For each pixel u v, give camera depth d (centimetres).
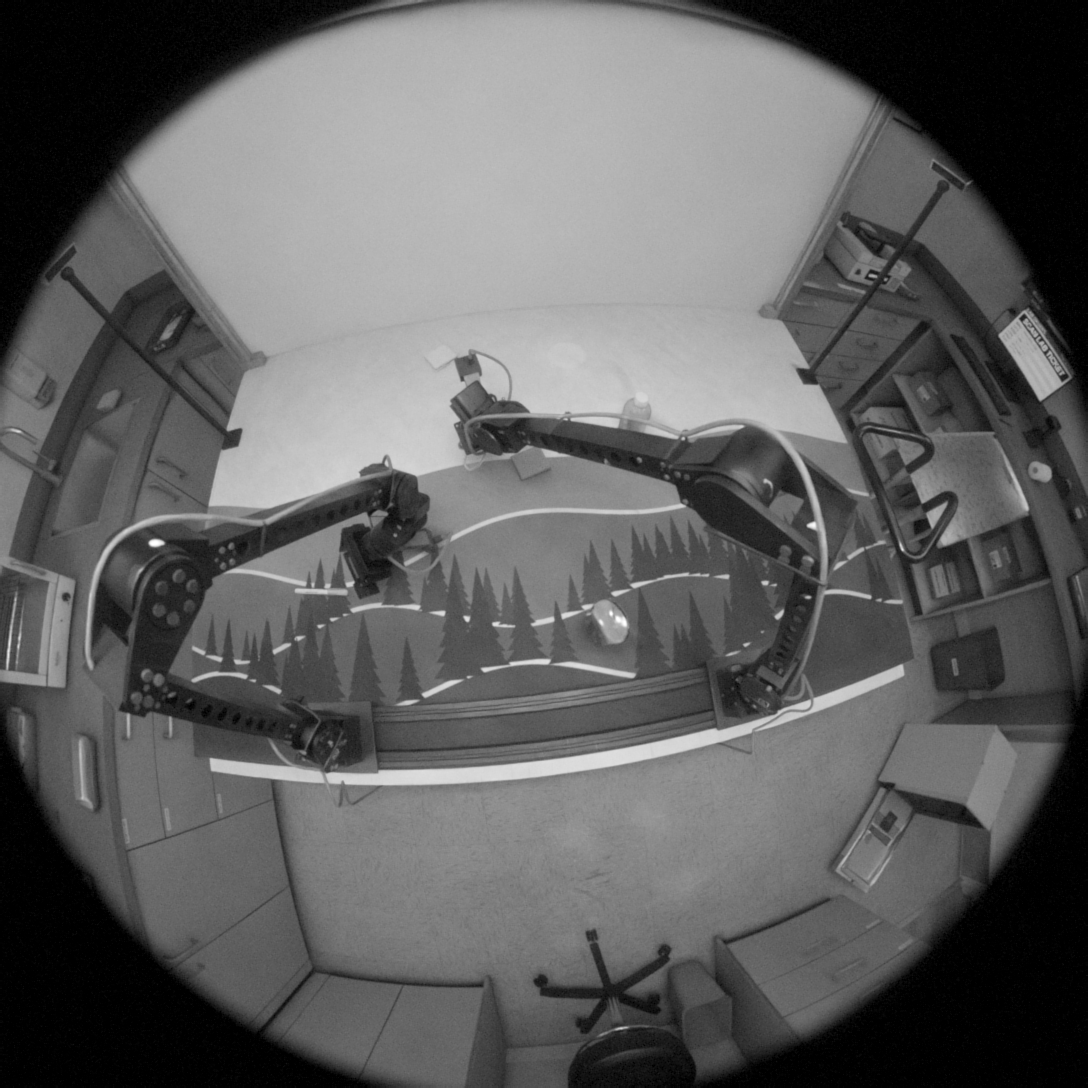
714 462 30.7
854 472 87.6
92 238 73.6
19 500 66.1
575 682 71.9
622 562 79.5
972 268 99.5
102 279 88.7
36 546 72.7
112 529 74.5
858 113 40.4
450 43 35.5
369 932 111.5
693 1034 76.3
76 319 81.0
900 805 114.8
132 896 44.5
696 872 122.5
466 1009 83.9
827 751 136.7
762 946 92.9
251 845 98.8
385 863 123.8
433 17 30.2
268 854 105.4
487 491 84.5
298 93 37.2
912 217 109.7
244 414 93.3
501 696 71.0
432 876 122.9
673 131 55.0
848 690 69.9
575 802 134.4
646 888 121.0
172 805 72.6
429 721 69.3
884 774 126.9
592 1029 94.7
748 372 97.4
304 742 47.6
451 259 85.1
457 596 77.2
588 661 73.2
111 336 101.7
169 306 100.9
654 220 78.2
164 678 21.6
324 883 118.4
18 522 65.4
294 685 70.6
